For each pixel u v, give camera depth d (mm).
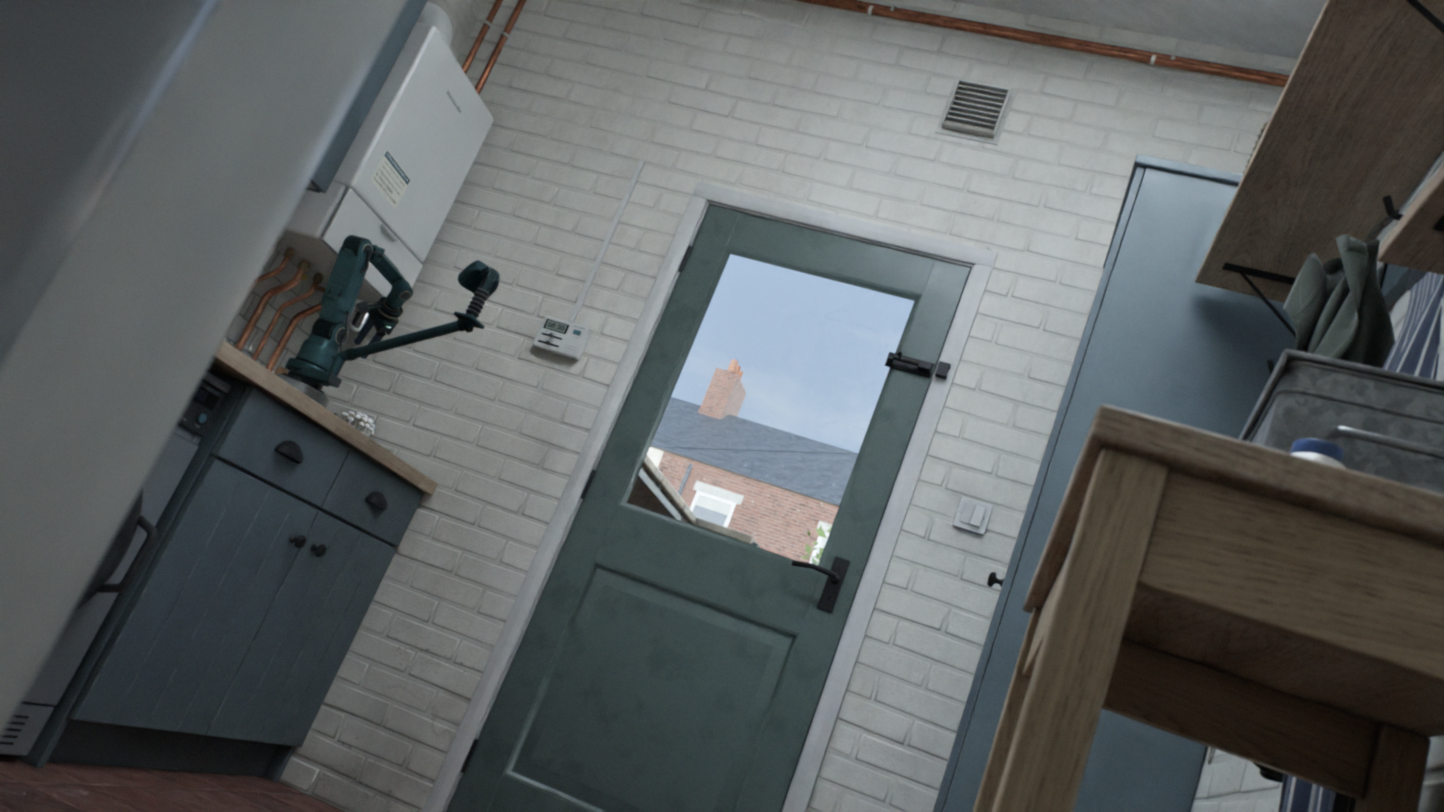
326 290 2779
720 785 2778
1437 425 954
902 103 3345
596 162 3483
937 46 3390
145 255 344
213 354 410
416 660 3033
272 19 362
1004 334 3037
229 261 395
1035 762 625
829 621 2860
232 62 349
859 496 2957
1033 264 3090
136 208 330
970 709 2228
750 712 2824
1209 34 3187
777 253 3255
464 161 3416
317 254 3071
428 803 2880
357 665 3061
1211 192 2504
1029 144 3219
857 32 3465
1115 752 2152
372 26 432
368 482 2917
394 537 3114
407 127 3113
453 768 2900
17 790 2006
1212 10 3102
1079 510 815
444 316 3396
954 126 3255
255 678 2724
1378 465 954
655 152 3455
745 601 2919
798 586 2906
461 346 3348
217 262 387
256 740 2804
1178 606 961
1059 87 3263
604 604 2993
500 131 3593
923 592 2840
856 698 2783
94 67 265
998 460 2923
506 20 3745
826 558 2917
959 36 3391
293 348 3379
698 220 3333
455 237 3486
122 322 346
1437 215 1141
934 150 3270
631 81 3565
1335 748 1088
